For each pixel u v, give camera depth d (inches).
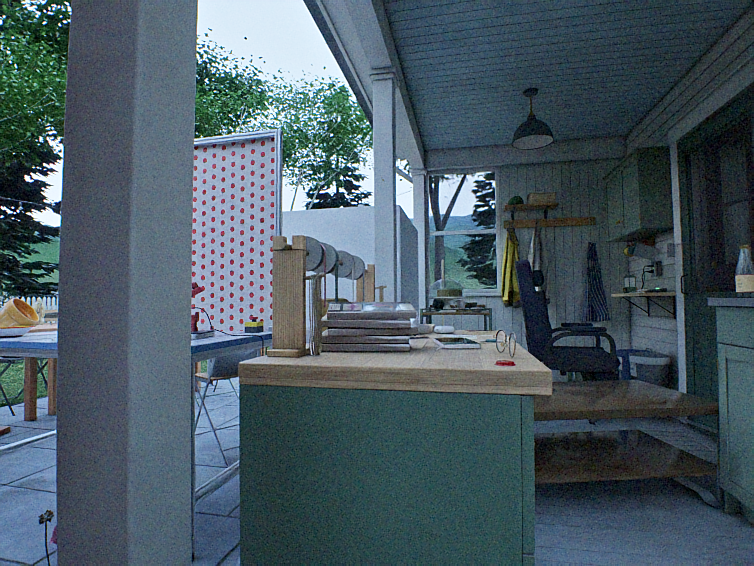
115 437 19.64
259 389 25.80
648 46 99.74
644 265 141.82
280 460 25.32
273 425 25.51
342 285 111.68
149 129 21.01
